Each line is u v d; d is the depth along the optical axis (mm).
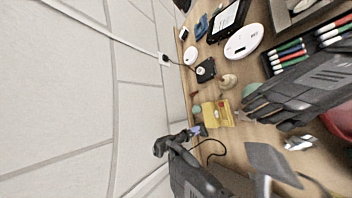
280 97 176
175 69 571
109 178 257
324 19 263
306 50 269
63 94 237
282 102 175
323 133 257
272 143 309
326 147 257
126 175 281
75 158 229
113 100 295
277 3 294
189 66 598
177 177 160
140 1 489
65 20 279
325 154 259
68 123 231
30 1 257
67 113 233
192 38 577
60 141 221
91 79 274
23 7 248
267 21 324
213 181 137
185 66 630
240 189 320
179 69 604
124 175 278
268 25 322
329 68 152
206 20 478
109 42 333
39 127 212
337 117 245
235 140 385
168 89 484
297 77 168
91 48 294
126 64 353
